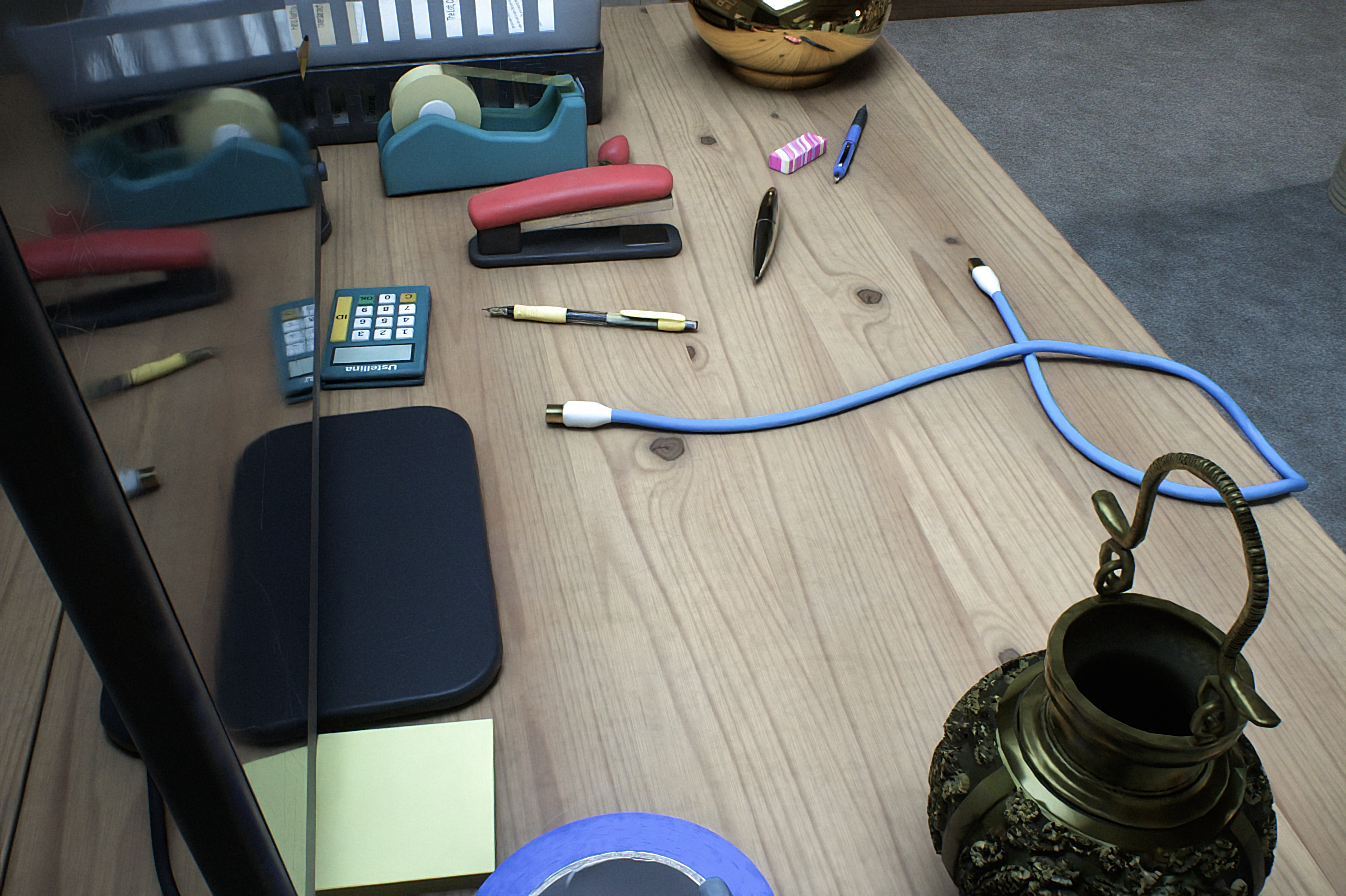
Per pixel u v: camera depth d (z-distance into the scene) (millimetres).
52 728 554
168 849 508
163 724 297
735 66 1106
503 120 959
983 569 640
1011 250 888
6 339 225
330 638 580
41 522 252
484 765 530
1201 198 2501
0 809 521
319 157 767
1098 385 765
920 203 939
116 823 517
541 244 868
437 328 800
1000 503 679
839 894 497
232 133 465
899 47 3081
